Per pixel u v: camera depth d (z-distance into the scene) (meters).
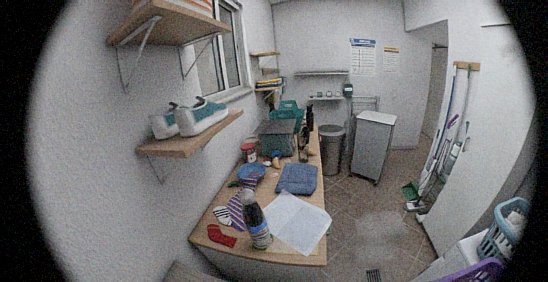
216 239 0.500
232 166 0.943
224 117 0.484
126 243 0.253
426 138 2.755
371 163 1.759
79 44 0.133
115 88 0.259
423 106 2.068
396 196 1.566
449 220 0.735
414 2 1.180
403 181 1.765
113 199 0.249
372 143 1.667
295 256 0.439
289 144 1.001
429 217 0.991
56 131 0.118
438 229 0.834
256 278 0.594
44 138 0.090
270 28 1.836
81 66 0.155
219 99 0.826
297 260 0.424
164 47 0.401
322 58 2.105
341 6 1.686
